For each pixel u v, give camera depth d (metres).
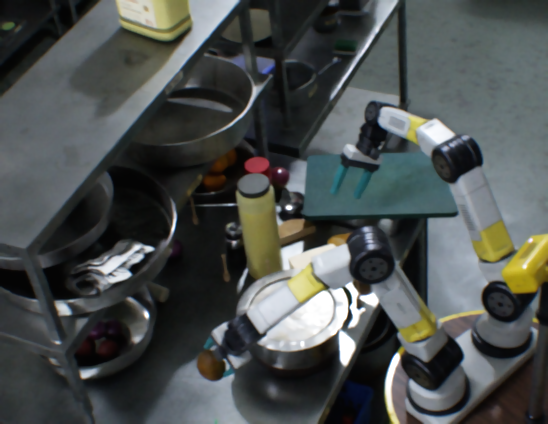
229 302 3.142
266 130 3.756
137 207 2.921
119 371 2.929
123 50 2.868
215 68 3.266
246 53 3.233
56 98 2.725
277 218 3.401
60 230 2.768
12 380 2.990
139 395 2.908
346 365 2.919
